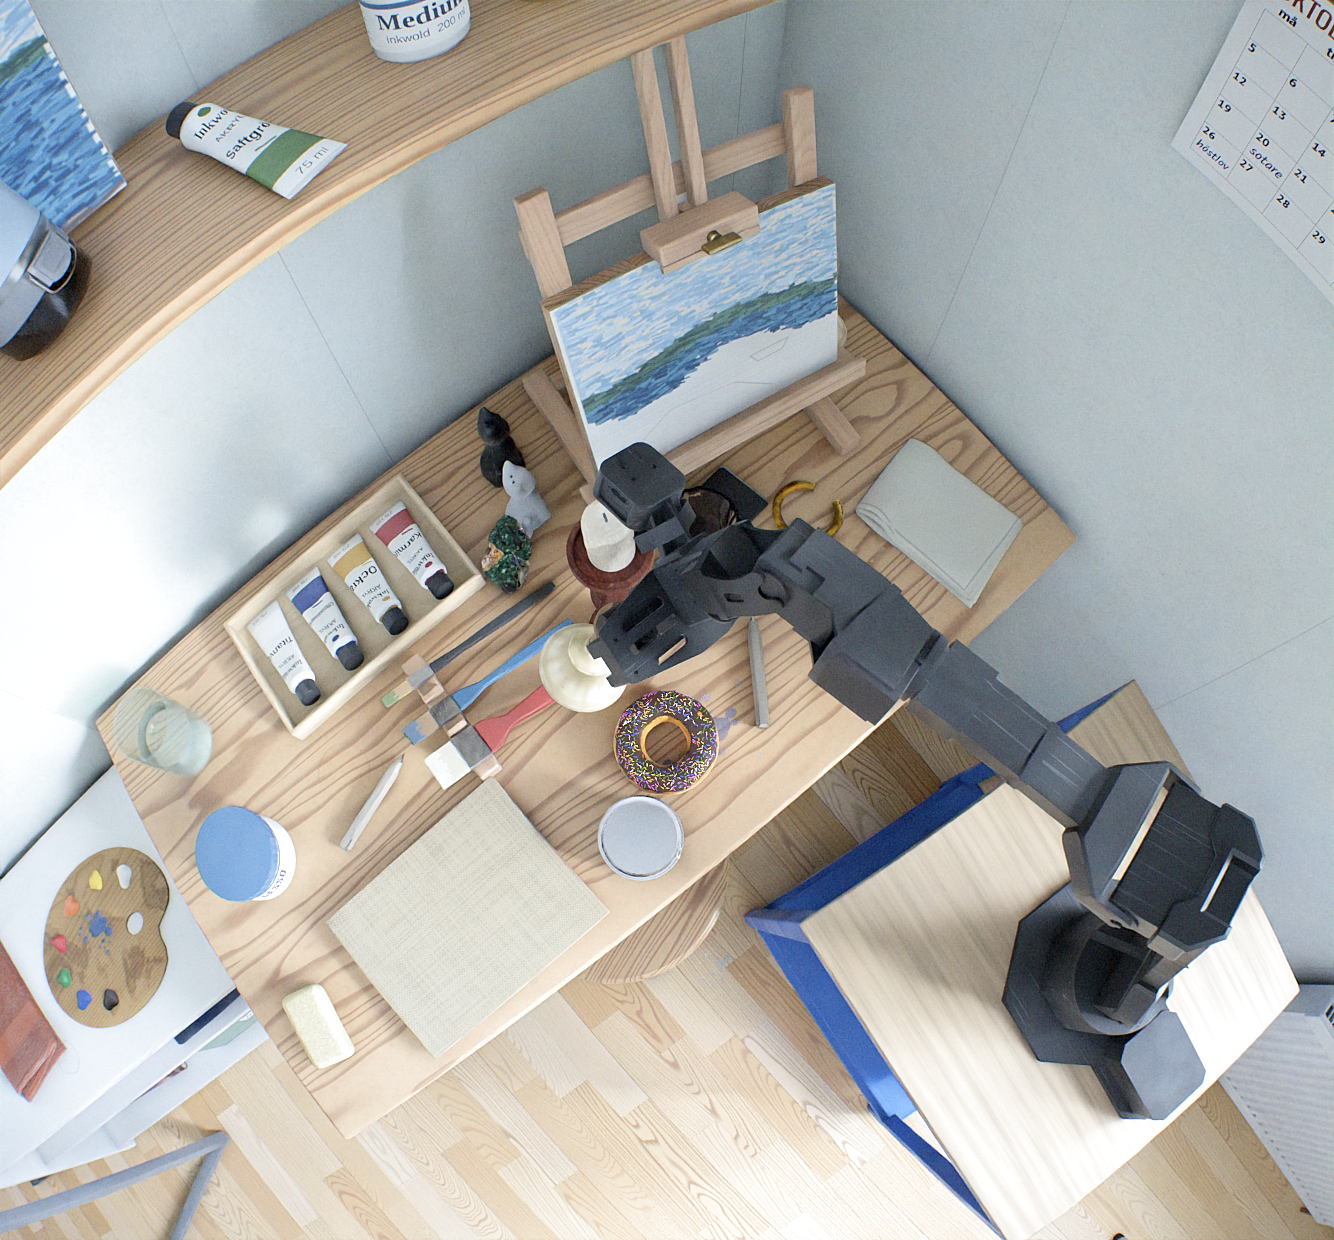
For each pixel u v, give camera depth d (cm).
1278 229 49.9
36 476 60.0
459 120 42.6
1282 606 75.7
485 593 95.3
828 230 78.5
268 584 91.9
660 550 58.8
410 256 76.2
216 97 43.9
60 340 38.0
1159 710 107.3
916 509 98.3
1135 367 75.4
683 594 59.6
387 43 41.9
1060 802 49.3
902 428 102.2
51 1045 85.5
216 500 82.9
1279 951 82.6
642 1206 140.2
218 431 75.5
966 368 99.2
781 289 81.6
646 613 61.4
